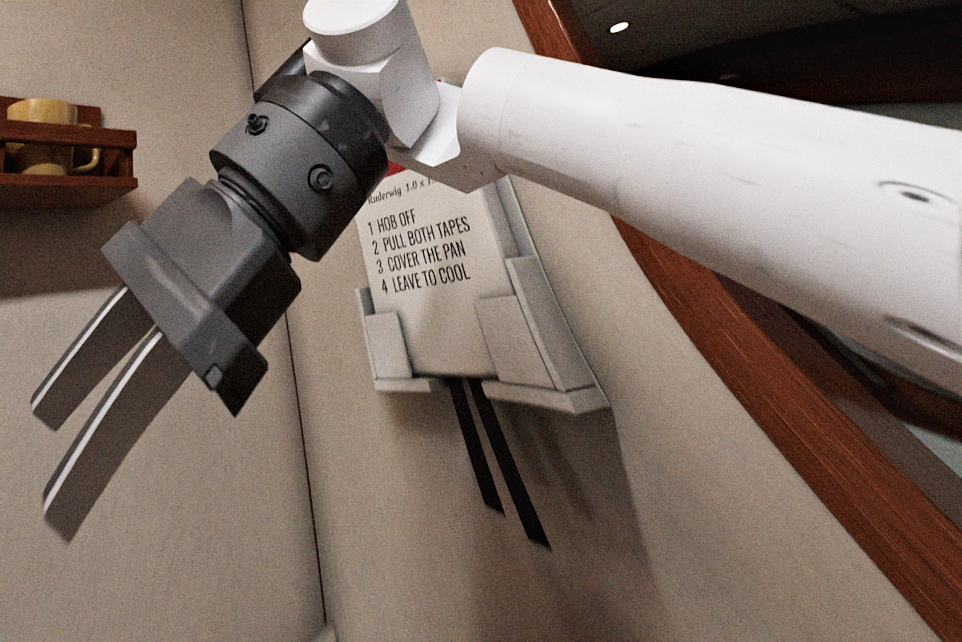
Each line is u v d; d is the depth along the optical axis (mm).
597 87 238
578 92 240
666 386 463
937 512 409
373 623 625
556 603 515
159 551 588
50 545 545
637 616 484
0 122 554
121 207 716
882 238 182
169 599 585
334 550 663
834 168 188
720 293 442
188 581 597
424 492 588
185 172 803
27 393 563
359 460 648
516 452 529
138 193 741
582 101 236
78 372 266
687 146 204
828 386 433
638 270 476
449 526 570
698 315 448
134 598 570
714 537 456
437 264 566
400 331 572
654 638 480
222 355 226
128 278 269
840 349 2381
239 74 972
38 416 257
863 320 190
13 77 713
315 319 741
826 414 421
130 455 594
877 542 418
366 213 656
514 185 569
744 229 195
